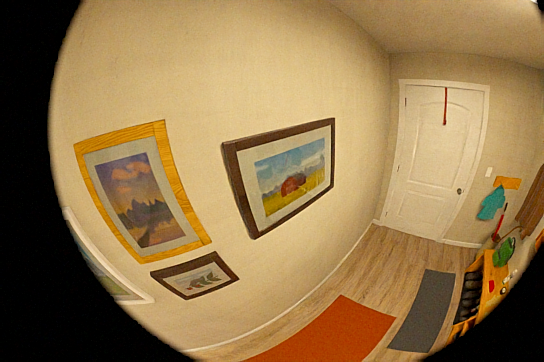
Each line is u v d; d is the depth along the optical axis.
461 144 0.984
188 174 0.266
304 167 0.537
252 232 0.382
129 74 0.136
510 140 0.499
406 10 0.516
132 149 0.151
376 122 1.158
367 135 1.025
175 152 0.242
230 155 0.326
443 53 0.956
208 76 0.282
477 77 0.742
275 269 0.498
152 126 0.185
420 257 1.011
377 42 1.087
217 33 0.272
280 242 0.508
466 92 0.874
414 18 0.571
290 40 0.440
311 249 0.700
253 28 0.339
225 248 0.328
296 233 0.578
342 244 1.087
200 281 0.218
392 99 1.480
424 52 1.101
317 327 0.449
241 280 0.356
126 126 0.147
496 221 0.488
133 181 0.147
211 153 0.310
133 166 0.151
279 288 0.531
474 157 0.868
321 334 0.361
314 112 0.569
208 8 0.233
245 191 0.363
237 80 0.339
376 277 0.961
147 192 0.172
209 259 0.261
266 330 0.376
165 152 0.209
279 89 0.439
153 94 0.192
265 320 0.441
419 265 0.904
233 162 0.333
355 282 0.961
